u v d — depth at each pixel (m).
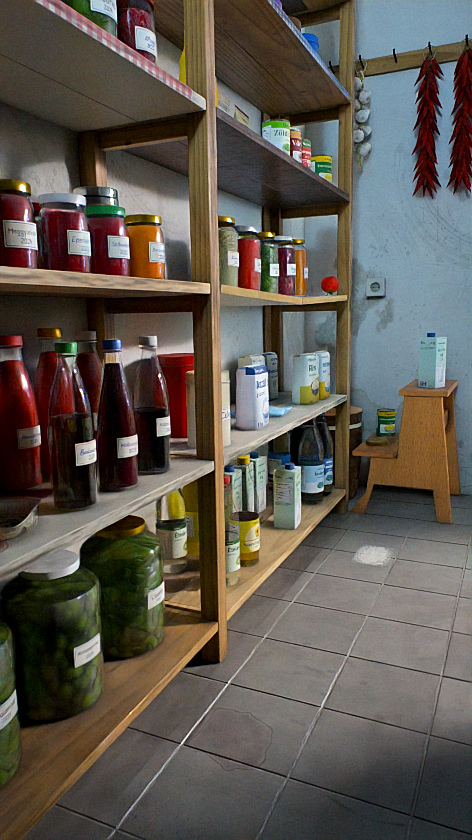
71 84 1.020
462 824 0.919
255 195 2.002
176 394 1.493
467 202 2.389
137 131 1.245
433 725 1.140
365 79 2.471
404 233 2.503
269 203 2.152
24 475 1.060
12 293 1.031
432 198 2.412
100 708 1.047
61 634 0.993
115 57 0.917
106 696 1.080
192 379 1.373
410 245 2.501
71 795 0.988
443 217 2.433
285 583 1.751
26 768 0.911
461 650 1.389
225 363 2.017
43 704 1.005
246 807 0.958
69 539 0.864
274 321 2.333
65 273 0.827
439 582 1.739
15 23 0.805
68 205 0.949
